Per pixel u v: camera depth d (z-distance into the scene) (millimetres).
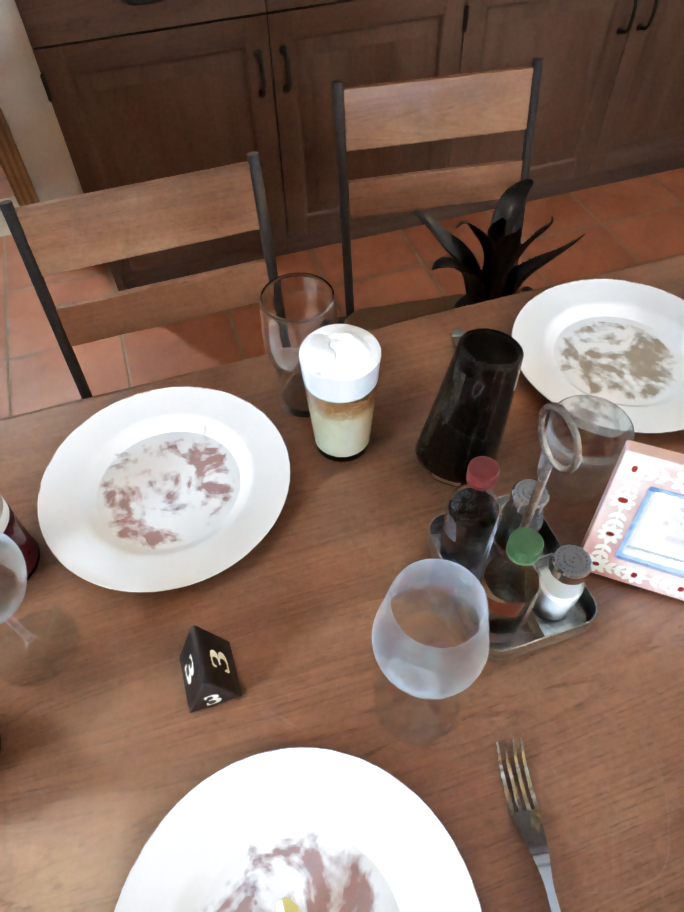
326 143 1915
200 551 663
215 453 754
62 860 520
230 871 508
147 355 1945
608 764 551
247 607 645
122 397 818
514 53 1887
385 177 1188
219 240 2044
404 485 727
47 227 919
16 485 741
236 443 752
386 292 2089
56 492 709
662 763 551
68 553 663
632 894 497
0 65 1946
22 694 599
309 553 679
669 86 2132
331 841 518
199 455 753
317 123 1862
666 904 492
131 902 485
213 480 731
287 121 1830
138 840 527
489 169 1210
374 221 2231
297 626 632
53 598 656
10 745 573
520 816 527
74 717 586
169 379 837
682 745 559
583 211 2327
